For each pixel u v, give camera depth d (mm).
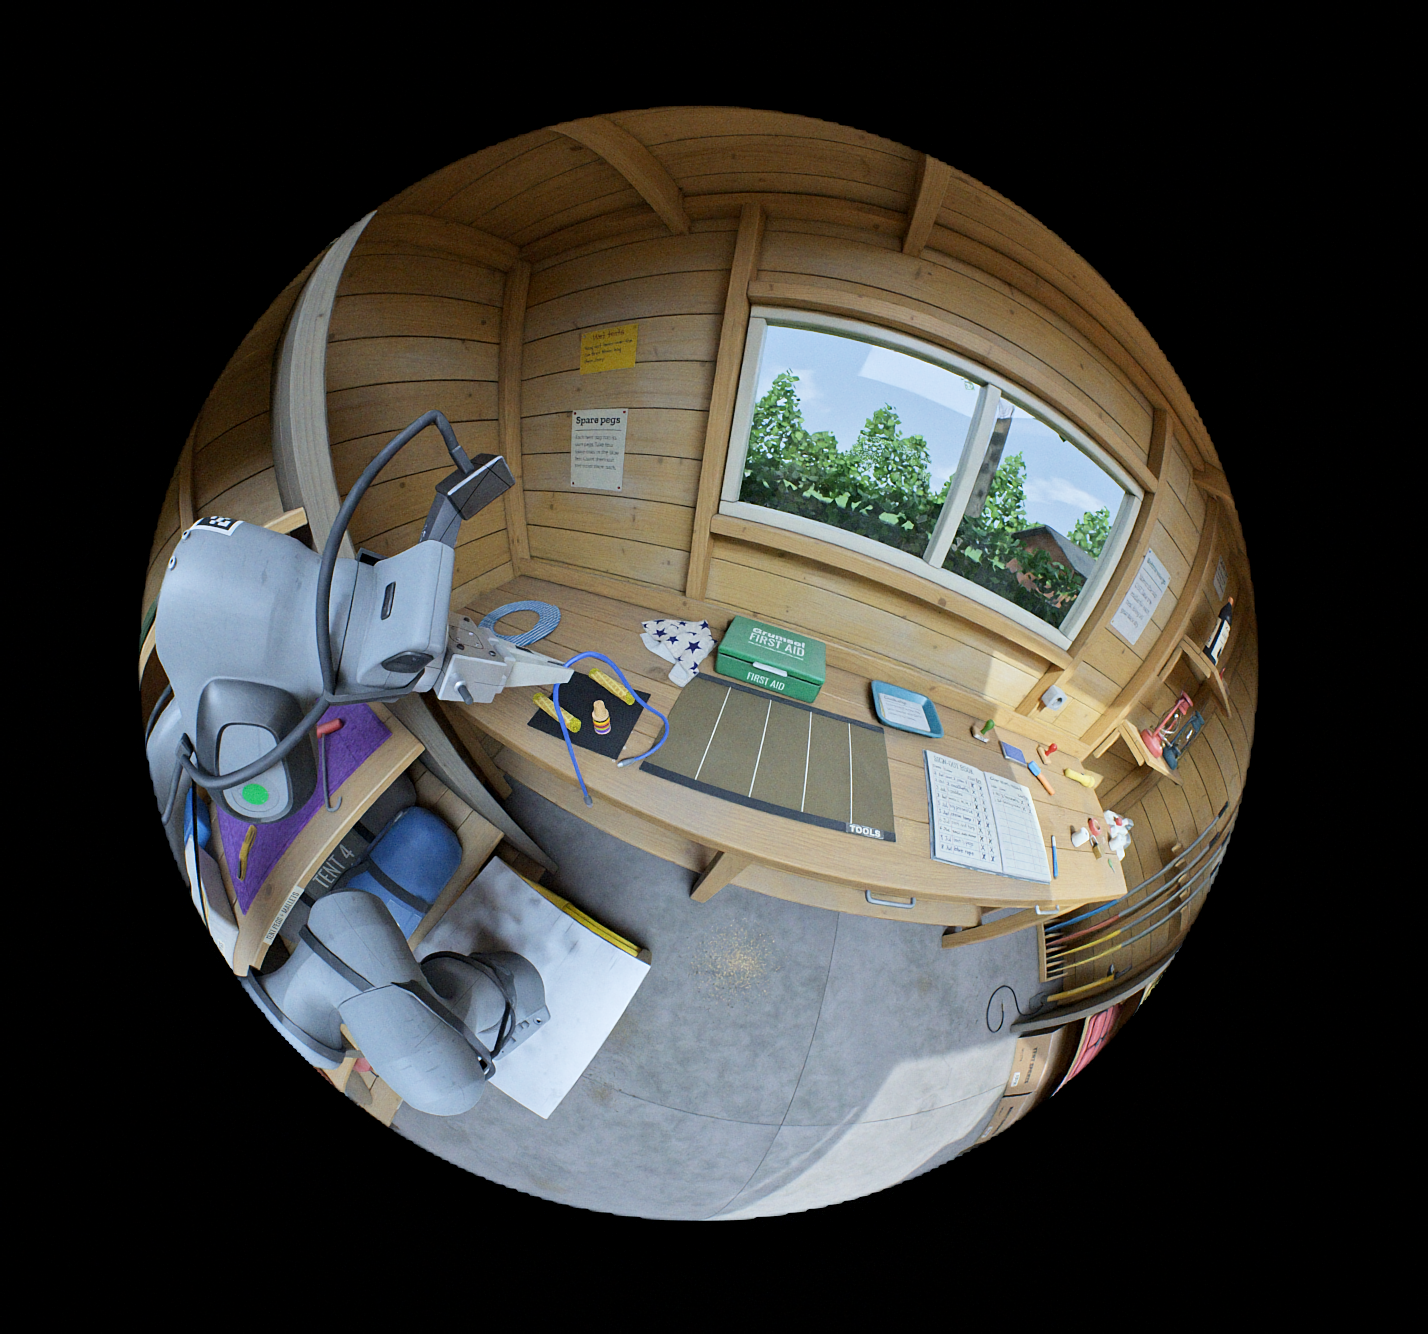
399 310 217
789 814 478
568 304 491
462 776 492
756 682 724
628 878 1053
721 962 823
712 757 559
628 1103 339
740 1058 518
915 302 290
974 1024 423
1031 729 661
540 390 693
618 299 471
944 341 304
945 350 326
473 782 525
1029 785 532
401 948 131
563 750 524
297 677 76
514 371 634
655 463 763
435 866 453
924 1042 444
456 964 194
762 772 544
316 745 98
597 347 575
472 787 524
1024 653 643
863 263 267
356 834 408
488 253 253
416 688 158
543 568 1004
